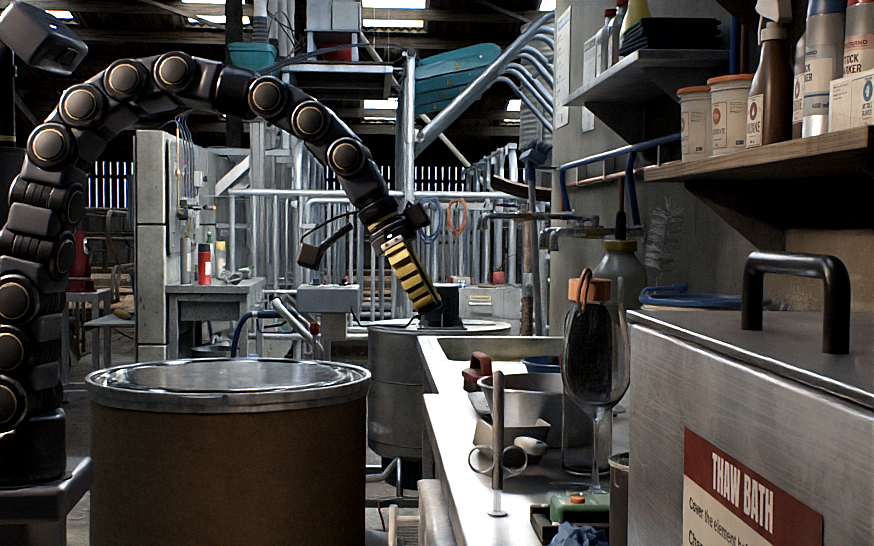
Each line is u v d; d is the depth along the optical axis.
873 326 0.704
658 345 0.725
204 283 5.858
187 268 5.866
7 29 1.335
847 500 0.440
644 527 0.761
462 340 3.457
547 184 16.839
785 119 1.694
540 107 16.393
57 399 1.341
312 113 1.264
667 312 0.798
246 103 1.280
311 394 2.171
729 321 0.728
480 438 1.583
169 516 2.133
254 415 2.128
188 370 2.449
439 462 1.608
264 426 2.136
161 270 5.805
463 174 10.297
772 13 1.708
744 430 0.559
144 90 1.290
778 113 1.693
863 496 0.426
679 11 2.715
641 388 0.770
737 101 1.832
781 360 0.517
